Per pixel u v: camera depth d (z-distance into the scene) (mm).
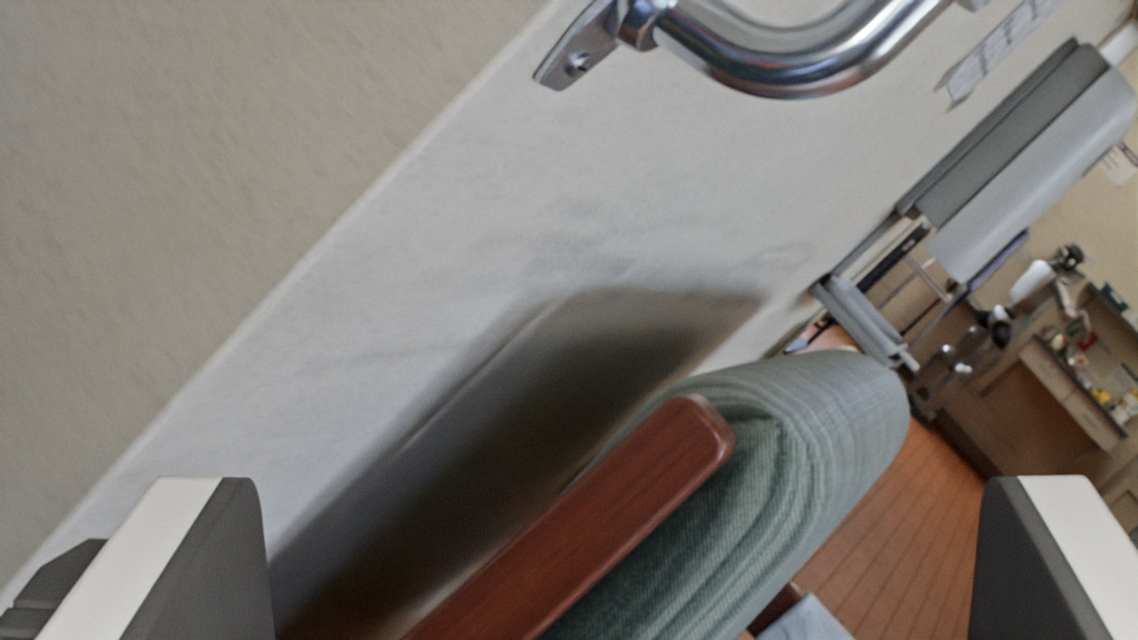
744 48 476
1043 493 102
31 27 530
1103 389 8488
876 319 1534
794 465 726
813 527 754
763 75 476
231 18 503
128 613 87
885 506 5699
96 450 525
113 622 86
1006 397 8686
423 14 480
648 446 699
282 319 519
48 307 530
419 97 482
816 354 1026
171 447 543
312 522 792
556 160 591
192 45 508
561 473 1284
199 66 507
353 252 516
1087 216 8504
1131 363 8446
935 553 5781
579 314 840
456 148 505
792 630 1270
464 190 545
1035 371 8163
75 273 526
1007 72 1246
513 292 705
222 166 505
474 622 729
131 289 518
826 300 1425
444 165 510
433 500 980
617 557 708
